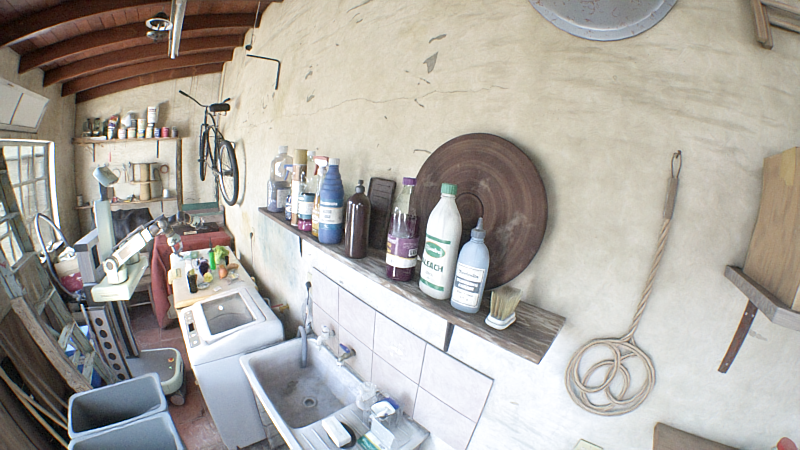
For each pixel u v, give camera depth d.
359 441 0.874
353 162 1.095
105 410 0.668
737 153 0.278
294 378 1.354
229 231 2.982
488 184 0.636
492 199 0.630
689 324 0.370
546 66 0.544
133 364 1.440
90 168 2.197
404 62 0.852
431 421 0.916
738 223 0.291
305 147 1.381
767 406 0.186
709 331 0.334
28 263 0.714
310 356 1.449
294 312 1.724
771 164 0.197
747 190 0.270
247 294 1.625
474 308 0.581
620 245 0.484
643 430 0.416
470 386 0.780
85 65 1.261
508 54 0.605
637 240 0.456
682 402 0.357
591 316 0.535
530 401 0.649
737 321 0.286
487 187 0.638
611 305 0.502
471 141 0.666
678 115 0.359
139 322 2.240
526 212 0.573
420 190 0.780
